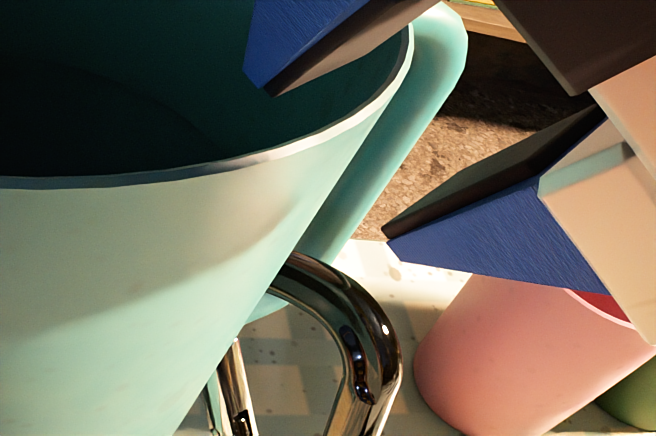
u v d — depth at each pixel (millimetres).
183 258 98
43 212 78
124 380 122
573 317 242
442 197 88
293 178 98
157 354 120
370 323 182
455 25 176
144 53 190
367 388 188
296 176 99
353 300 183
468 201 85
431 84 191
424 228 89
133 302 101
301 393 294
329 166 106
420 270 364
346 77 145
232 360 234
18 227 79
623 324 236
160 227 89
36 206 77
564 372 259
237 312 132
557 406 278
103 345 107
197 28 180
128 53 191
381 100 106
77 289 92
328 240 233
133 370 120
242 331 307
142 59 191
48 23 187
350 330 185
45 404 117
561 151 81
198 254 99
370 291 345
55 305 94
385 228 95
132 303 101
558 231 75
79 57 194
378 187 218
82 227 83
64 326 99
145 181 81
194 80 188
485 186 82
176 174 83
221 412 237
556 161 79
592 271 75
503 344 266
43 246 83
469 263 87
